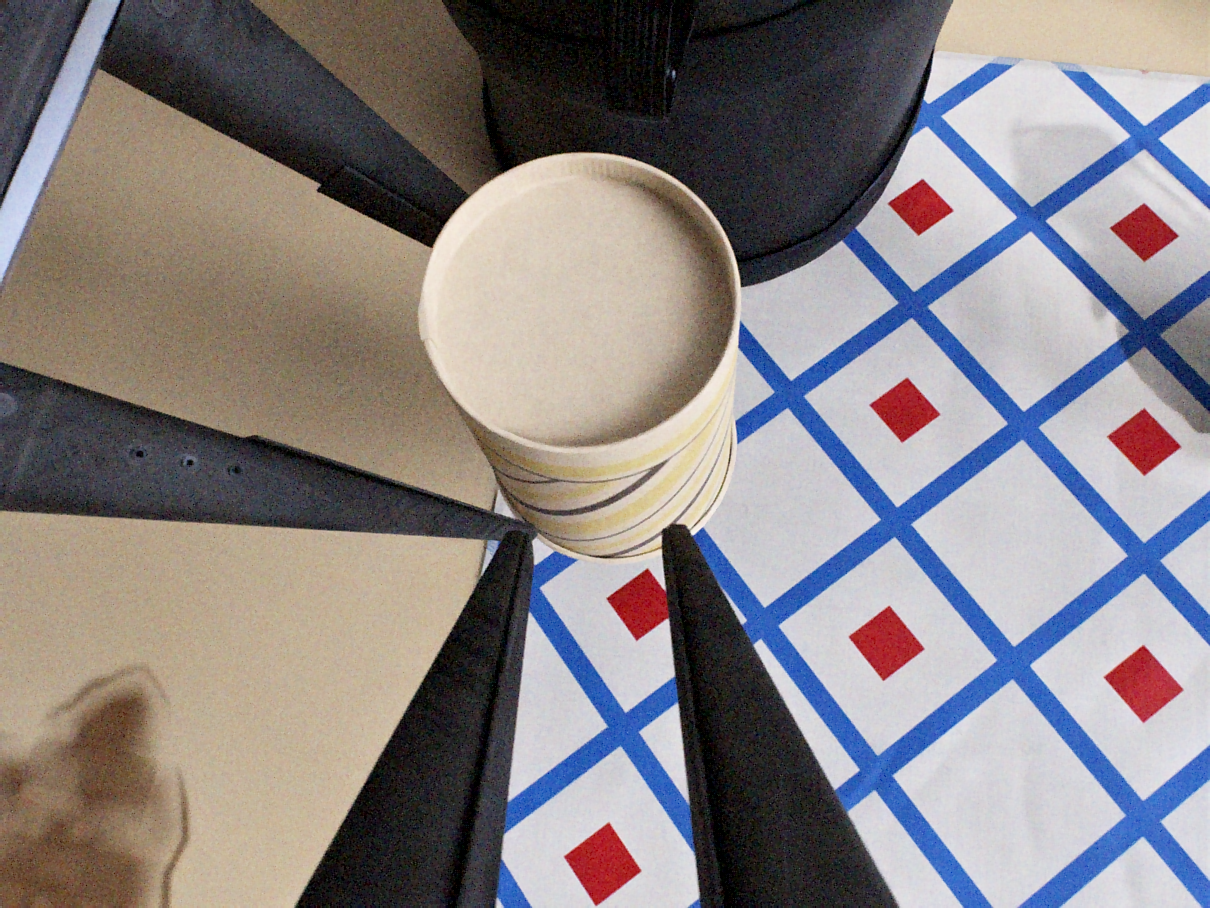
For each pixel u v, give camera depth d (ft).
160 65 0.529
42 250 1.223
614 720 1.005
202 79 0.539
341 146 0.601
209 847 0.995
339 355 1.154
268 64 0.560
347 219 1.210
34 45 0.453
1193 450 1.054
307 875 0.981
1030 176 1.166
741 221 0.997
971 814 0.957
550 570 1.056
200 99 0.558
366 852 0.266
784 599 1.032
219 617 1.067
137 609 1.075
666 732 0.998
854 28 0.686
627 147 0.867
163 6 0.511
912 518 1.050
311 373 1.149
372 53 1.284
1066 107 1.192
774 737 0.309
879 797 0.967
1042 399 1.081
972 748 0.976
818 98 0.798
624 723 1.003
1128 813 0.949
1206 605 1.004
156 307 1.189
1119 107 1.187
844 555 1.042
